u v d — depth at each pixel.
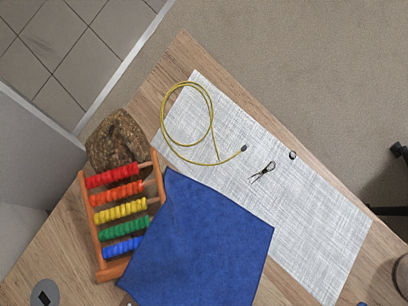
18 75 1.643
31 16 1.707
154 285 0.697
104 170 0.684
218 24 1.646
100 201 0.663
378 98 1.529
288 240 0.707
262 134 0.757
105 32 1.668
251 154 0.748
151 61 1.623
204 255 0.708
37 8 1.715
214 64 0.799
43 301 0.705
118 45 1.649
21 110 0.967
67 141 1.275
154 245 0.673
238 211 0.722
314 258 0.697
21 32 1.691
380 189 1.445
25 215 1.207
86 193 0.659
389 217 1.420
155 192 0.743
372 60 1.568
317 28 1.615
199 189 0.736
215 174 0.743
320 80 1.560
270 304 0.684
